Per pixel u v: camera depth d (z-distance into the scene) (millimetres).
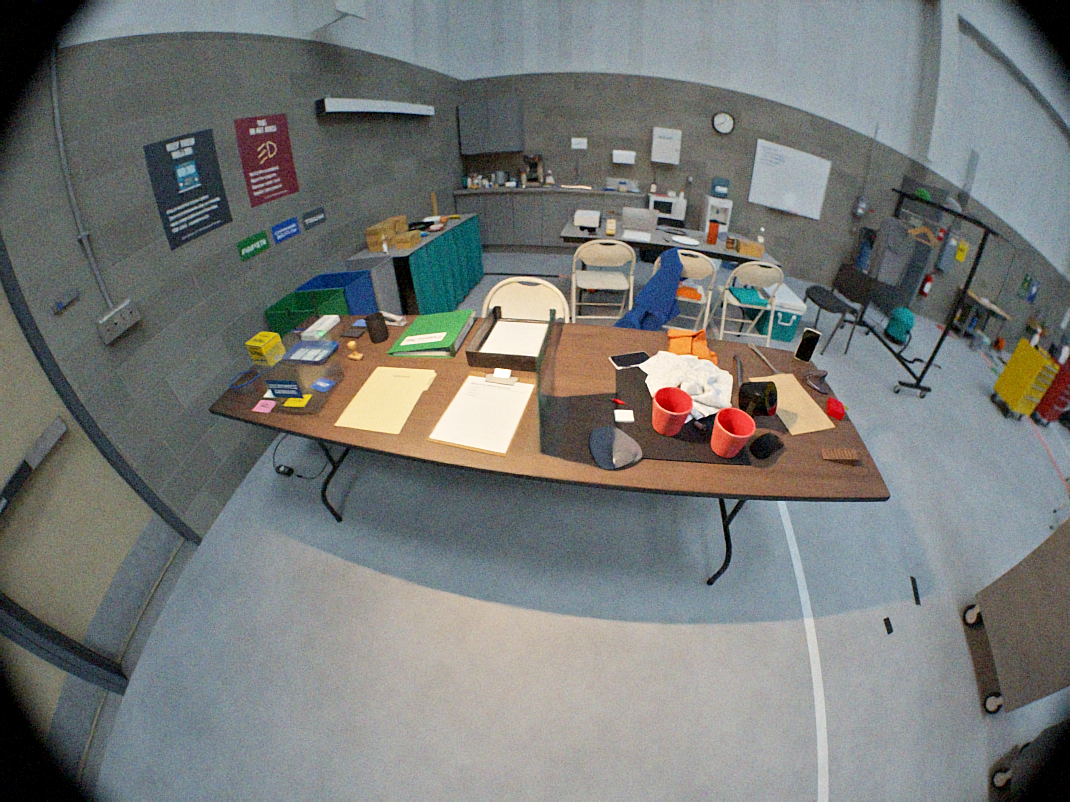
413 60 2298
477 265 3456
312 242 1936
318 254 2024
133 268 747
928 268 3454
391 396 1016
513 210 4036
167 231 877
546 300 1630
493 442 875
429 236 2628
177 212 898
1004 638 440
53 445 453
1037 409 1709
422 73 2520
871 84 2220
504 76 3299
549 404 918
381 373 1108
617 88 3249
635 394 1019
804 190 3509
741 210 3966
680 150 3639
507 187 3878
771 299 2361
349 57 1573
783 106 2869
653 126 3503
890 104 2255
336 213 2096
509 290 1662
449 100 3213
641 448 856
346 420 929
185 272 1047
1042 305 2450
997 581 612
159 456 998
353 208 2268
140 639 686
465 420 936
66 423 528
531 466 821
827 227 3735
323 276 2021
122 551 766
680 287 2421
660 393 891
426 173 3214
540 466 821
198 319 1187
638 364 1125
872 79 2162
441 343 1168
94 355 621
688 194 4005
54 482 440
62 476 488
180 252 987
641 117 3453
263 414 949
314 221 1896
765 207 3844
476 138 3658
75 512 534
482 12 2753
